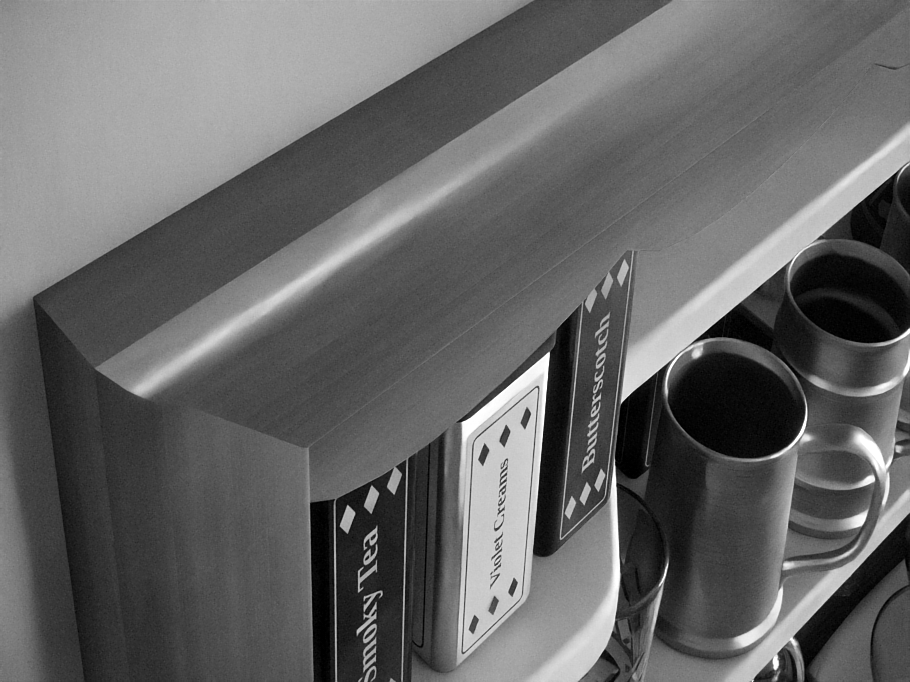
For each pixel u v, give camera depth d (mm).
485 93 319
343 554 445
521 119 319
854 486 916
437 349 350
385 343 331
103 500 280
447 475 473
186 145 285
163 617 298
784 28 396
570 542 562
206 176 292
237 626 329
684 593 858
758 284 685
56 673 318
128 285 276
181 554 302
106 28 261
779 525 844
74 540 300
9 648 305
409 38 318
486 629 526
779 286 1033
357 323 317
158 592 294
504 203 336
